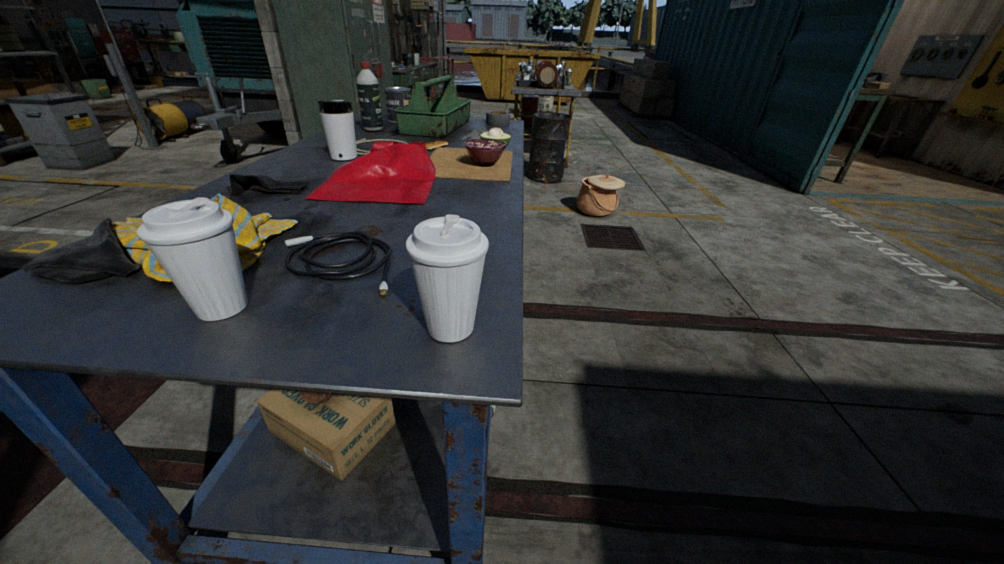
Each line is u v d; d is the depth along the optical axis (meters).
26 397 0.551
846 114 3.367
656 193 3.630
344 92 3.021
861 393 1.598
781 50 4.252
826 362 1.749
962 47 4.576
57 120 3.384
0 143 3.670
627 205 3.337
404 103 1.662
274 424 1.017
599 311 2.013
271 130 5.037
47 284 0.578
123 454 0.698
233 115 3.586
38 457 1.240
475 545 0.692
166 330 0.501
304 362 0.461
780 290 2.255
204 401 1.450
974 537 1.133
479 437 0.525
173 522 0.818
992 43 4.285
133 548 1.038
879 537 1.124
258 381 0.436
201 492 0.934
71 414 0.609
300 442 0.979
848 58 3.280
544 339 1.816
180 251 0.449
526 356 1.715
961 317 2.087
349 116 1.121
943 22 4.822
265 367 0.453
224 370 0.447
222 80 3.975
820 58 3.589
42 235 2.508
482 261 0.451
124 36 7.772
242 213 0.707
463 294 0.453
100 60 7.359
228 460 1.005
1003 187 4.127
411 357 0.475
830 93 3.464
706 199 3.538
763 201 3.546
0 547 1.029
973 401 1.583
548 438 1.367
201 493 0.932
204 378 0.438
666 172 4.230
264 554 0.829
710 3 6.010
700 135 5.963
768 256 2.616
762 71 4.583
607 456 1.316
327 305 0.558
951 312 2.124
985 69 4.334
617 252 2.589
